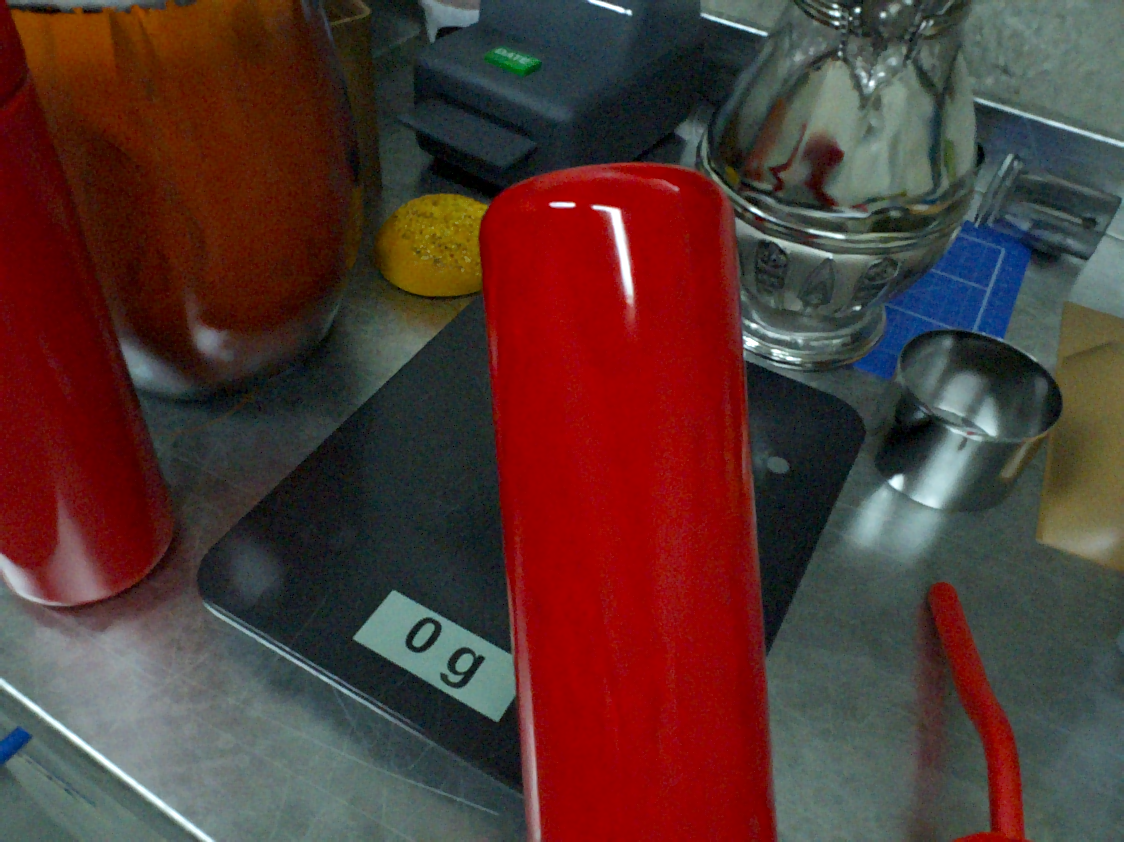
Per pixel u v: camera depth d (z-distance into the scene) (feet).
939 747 1.133
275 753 1.065
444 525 1.209
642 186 0.702
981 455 1.314
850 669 1.200
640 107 1.894
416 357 1.431
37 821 3.667
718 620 0.727
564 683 0.734
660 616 0.711
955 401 1.542
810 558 1.223
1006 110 1.949
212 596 1.108
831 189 1.316
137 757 1.049
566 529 0.721
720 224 0.738
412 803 1.037
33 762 2.557
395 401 1.361
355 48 1.653
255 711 1.098
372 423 1.326
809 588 1.284
